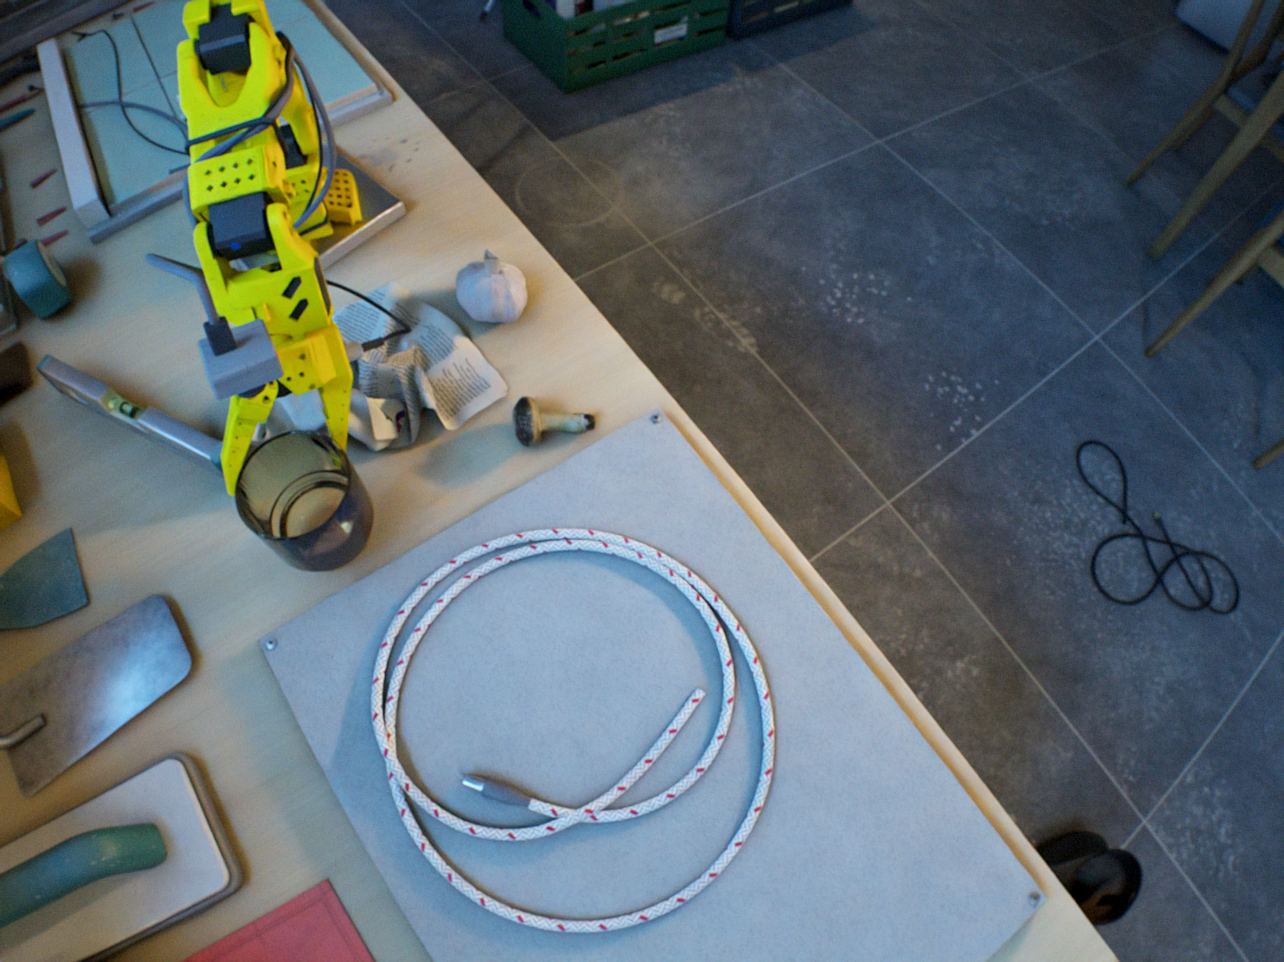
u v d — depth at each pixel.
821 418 1.509
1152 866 1.097
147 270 0.632
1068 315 1.671
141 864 0.376
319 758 0.437
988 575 1.359
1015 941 0.400
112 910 0.378
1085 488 1.451
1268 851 1.093
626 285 1.653
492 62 2.048
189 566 0.504
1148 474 1.471
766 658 0.475
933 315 1.647
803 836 0.423
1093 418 1.534
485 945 0.390
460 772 0.437
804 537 1.388
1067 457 1.485
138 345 0.593
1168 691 1.248
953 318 1.646
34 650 0.468
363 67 0.756
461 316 0.610
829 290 1.668
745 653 0.472
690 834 0.424
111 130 0.700
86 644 0.467
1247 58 1.983
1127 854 0.872
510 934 0.394
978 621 1.316
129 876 0.389
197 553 0.509
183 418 0.560
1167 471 1.477
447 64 2.043
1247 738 1.199
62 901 0.376
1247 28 1.388
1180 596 1.340
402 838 0.417
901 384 1.555
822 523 1.402
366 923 0.403
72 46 0.789
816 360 1.575
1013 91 2.109
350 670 0.463
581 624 0.483
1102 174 1.943
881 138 1.940
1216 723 1.215
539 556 0.504
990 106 2.056
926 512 1.418
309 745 0.452
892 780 0.439
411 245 0.646
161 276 0.629
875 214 1.793
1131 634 1.303
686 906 0.404
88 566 0.500
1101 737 1.211
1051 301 1.689
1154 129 2.088
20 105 0.768
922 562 1.369
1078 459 1.474
